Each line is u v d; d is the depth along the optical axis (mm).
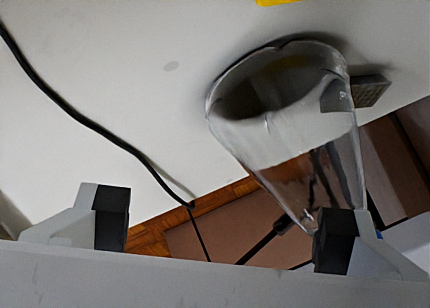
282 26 501
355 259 216
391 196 1898
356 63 569
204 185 674
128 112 539
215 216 2651
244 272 186
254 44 510
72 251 193
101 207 227
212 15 471
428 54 588
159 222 2624
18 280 182
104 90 508
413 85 626
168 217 2610
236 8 471
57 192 609
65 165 577
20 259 189
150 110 545
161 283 182
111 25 453
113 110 532
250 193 2631
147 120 555
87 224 224
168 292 179
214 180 672
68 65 475
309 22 505
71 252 192
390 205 1982
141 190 648
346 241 217
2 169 557
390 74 598
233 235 2605
